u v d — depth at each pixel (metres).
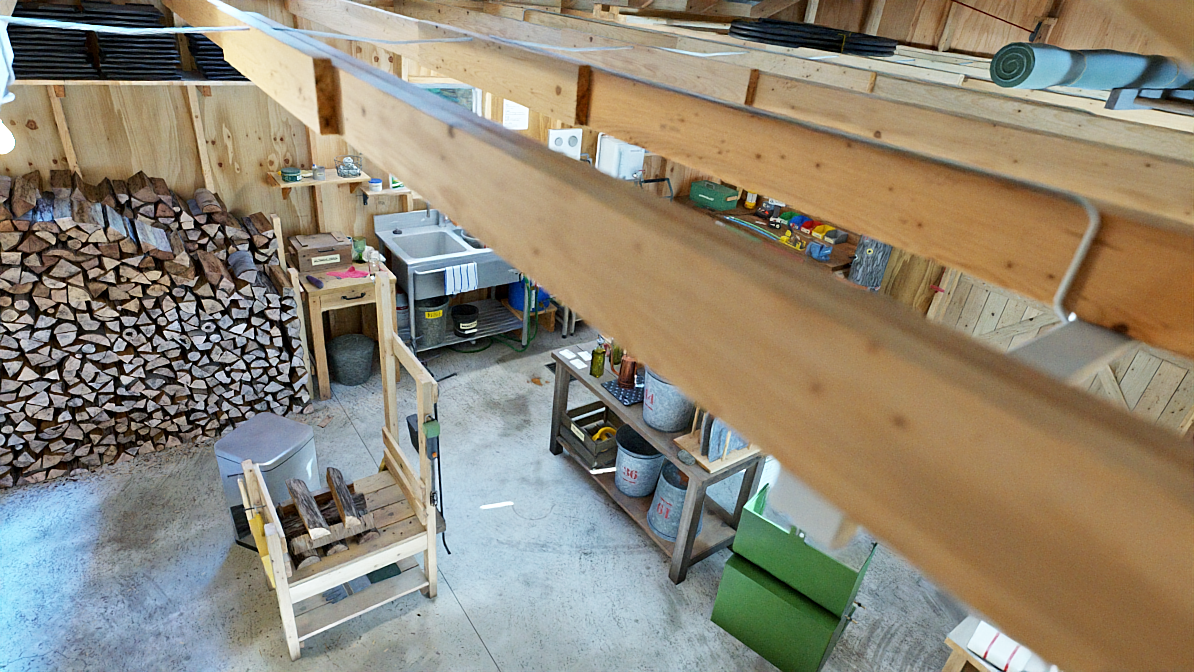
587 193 0.678
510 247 0.834
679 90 1.401
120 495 3.442
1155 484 0.329
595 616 3.078
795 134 1.180
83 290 3.188
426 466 2.688
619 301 0.665
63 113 3.435
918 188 1.019
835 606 2.670
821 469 0.498
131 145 3.707
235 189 4.118
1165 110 2.181
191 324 3.605
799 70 2.513
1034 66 2.237
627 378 3.476
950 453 0.411
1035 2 4.183
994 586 0.406
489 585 3.173
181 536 3.247
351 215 4.624
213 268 3.541
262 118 4.030
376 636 2.875
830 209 1.154
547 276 0.773
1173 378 4.020
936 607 3.327
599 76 1.600
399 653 2.816
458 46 2.087
